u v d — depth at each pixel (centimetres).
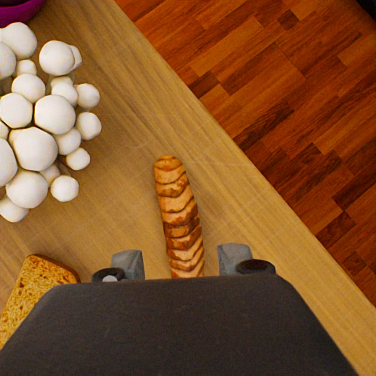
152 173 21.8
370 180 116.9
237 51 122.1
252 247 21.3
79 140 15.9
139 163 21.8
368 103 120.6
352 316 20.9
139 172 21.8
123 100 22.4
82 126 16.4
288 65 121.8
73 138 15.6
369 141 118.7
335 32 124.0
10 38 15.6
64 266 20.0
